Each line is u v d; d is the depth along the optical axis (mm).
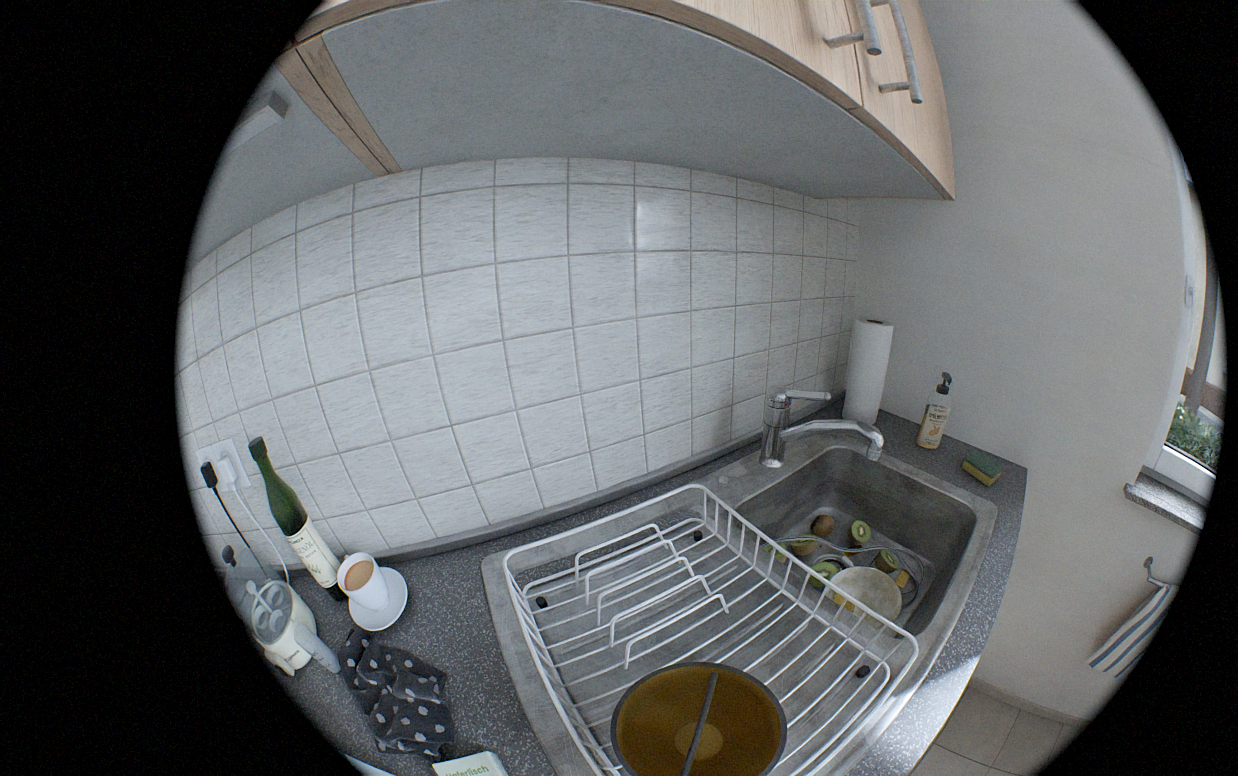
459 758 78
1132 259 203
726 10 109
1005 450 563
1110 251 255
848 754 133
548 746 141
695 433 635
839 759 131
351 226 209
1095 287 314
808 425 546
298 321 182
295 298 172
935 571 486
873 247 786
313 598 147
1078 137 219
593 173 388
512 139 258
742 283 603
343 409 250
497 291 361
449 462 366
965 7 248
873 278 811
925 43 280
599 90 193
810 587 362
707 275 551
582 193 389
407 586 276
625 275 465
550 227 379
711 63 162
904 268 728
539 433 446
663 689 190
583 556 414
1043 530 448
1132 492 207
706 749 158
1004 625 487
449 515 375
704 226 520
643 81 186
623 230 442
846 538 632
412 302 293
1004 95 333
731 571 405
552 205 371
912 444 679
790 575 386
